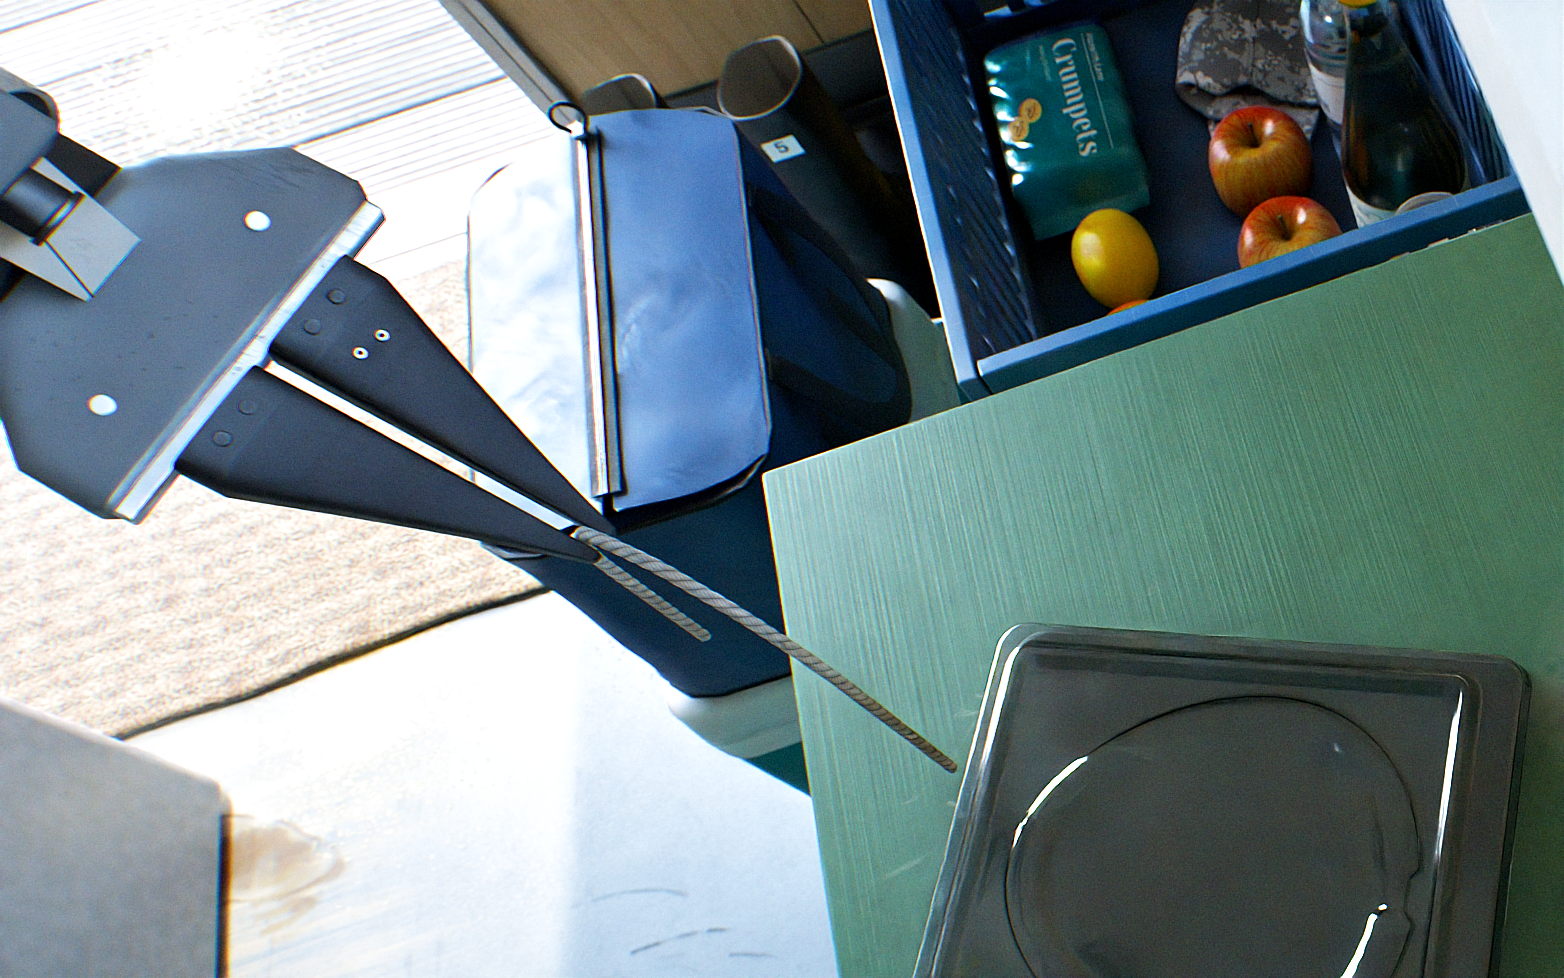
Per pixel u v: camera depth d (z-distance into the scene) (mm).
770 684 1278
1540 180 276
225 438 478
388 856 1628
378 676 1714
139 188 472
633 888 1586
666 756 1641
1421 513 698
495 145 2007
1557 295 736
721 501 1064
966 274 993
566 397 1090
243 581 1775
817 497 734
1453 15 313
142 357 468
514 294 1139
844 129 1621
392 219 1970
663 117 1192
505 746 1665
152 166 474
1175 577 698
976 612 702
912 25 1107
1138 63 1297
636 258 1131
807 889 1567
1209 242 1218
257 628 1748
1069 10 1298
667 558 1104
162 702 1719
